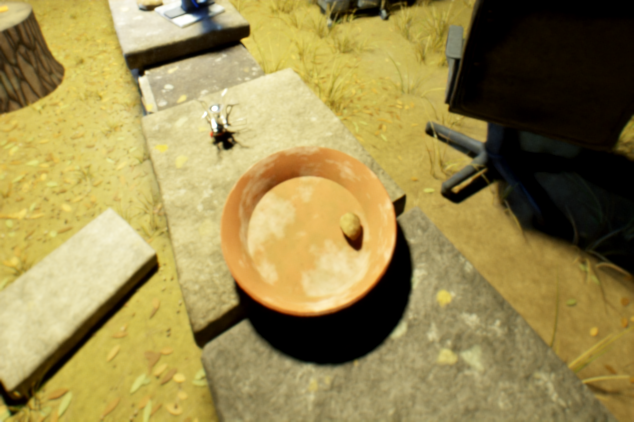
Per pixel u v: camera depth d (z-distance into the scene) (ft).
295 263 2.015
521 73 3.730
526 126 4.009
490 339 1.758
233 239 2.021
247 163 2.649
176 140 2.831
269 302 1.715
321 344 1.728
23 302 3.663
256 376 1.624
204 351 1.710
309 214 2.272
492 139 5.202
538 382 1.623
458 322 1.815
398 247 2.136
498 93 3.947
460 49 4.305
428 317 1.832
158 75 3.961
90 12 9.806
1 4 6.845
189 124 2.984
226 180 2.519
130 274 3.916
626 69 3.246
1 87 6.247
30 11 6.613
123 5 4.913
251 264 1.979
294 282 1.931
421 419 1.515
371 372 1.644
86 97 6.544
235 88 3.404
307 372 1.639
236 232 2.080
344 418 1.514
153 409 3.175
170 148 2.760
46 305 3.644
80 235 4.267
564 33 3.266
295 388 1.592
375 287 1.948
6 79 6.257
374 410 1.537
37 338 3.410
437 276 2.001
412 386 1.604
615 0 2.916
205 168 2.603
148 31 4.310
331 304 1.721
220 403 1.552
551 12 3.174
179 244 2.129
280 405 1.545
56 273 3.903
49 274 3.894
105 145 5.766
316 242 2.119
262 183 2.393
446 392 1.589
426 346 1.729
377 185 2.299
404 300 1.896
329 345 1.726
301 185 2.455
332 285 1.921
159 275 4.119
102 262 4.010
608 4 2.953
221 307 1.854
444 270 2.029
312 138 2.871
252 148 2.773
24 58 6.411
